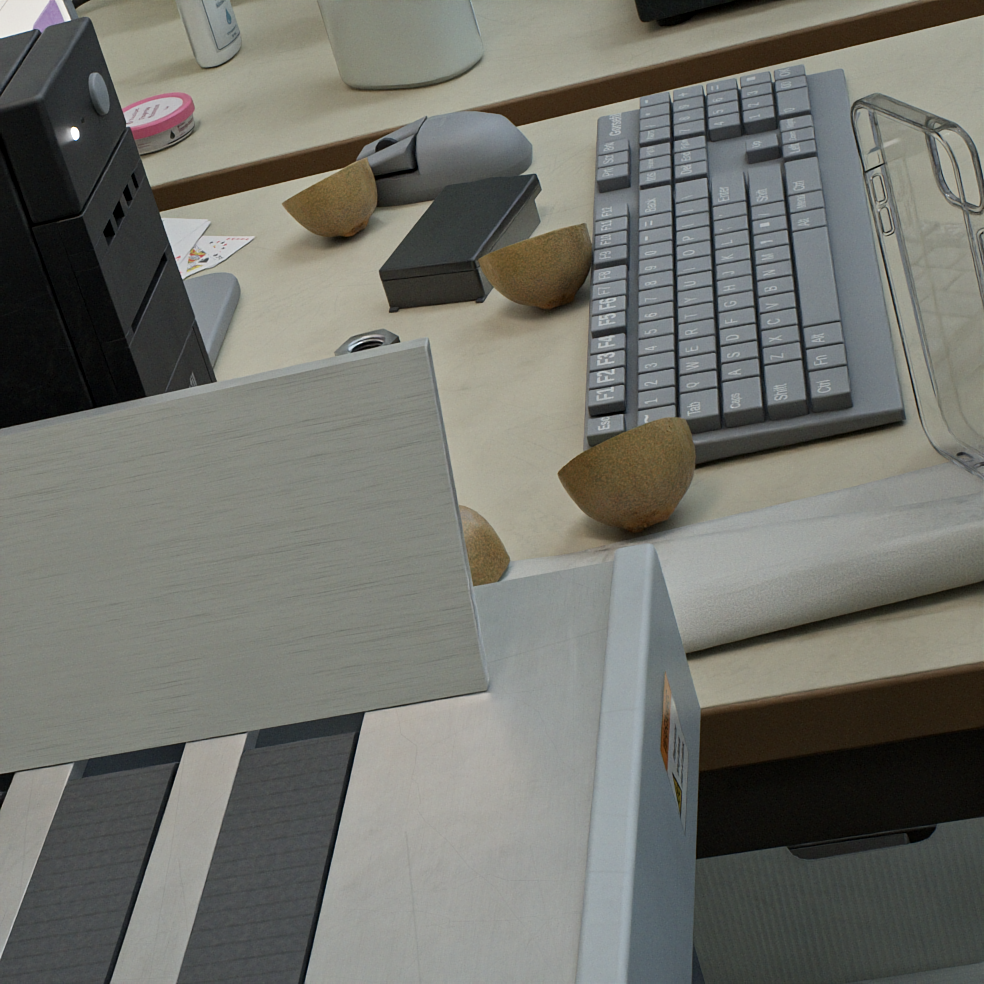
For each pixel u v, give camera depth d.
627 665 0.924
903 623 1.088
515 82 1.788
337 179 1.613
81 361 1.105
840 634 1.095
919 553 1.086
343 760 0.938
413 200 1.656
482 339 1.453
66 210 1.075
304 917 0.865
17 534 1.011
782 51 1.713
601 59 1.773
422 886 0.861
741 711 1.077
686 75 1.733
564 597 0.988
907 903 1.709
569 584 0.995
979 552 1.079
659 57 1.741
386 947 0.839
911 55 1.606
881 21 1.692
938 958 1.707
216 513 0.986
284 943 0.856
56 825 0.962
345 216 1.620
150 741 0.990
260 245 1.680
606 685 0.918
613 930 0.801
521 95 1.763
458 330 1.474
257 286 1.623
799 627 1.110
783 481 1.217
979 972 1.692
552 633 0.969
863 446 1.221
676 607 1.119
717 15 1.774
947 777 1.107
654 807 0.882
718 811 1.137
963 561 1.081
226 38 2.022
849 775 1.116
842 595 1.094
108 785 0.974
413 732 0.942
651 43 1.768
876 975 1.718
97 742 0.996
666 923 0.861
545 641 0.966
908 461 1.197
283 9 2.102
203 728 0.983
